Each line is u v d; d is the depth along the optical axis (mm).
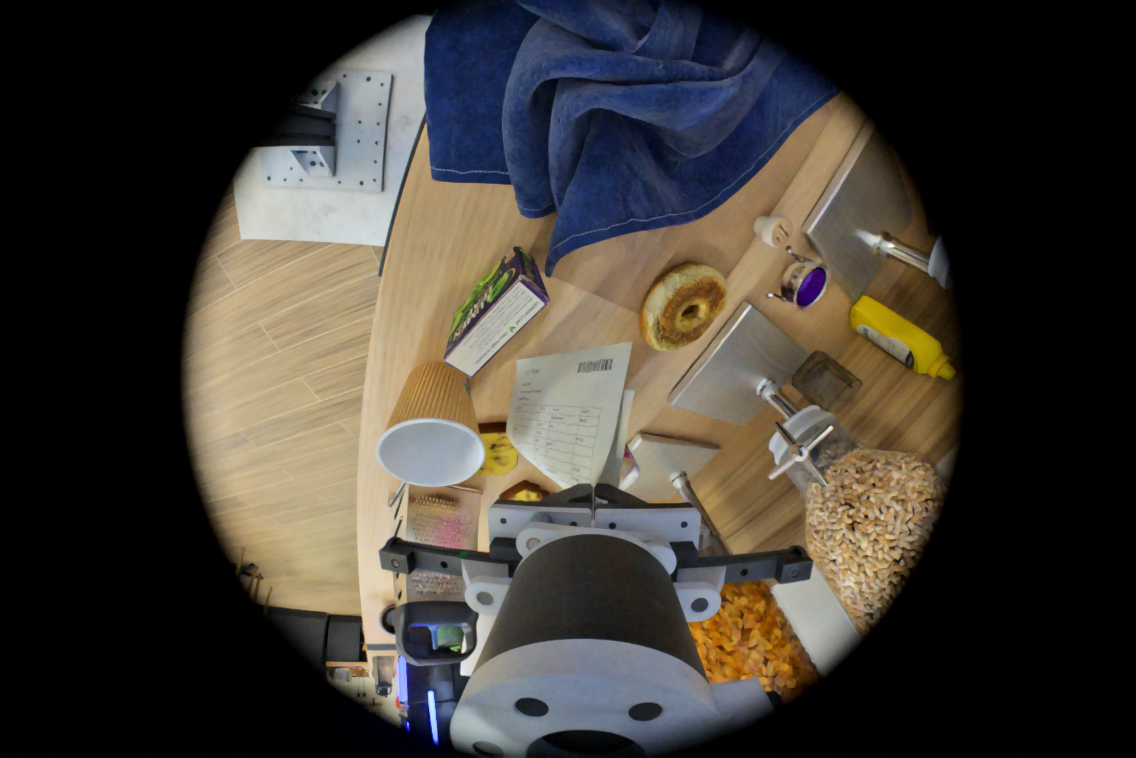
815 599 436
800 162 245
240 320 905
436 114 158
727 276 314
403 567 104
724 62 149
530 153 172
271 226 465
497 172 197
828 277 304
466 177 192
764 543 545
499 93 163
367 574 545
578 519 115
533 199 203
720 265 302
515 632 53
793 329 412
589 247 255
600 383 219
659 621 55
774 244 264
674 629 54
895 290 423
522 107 139
